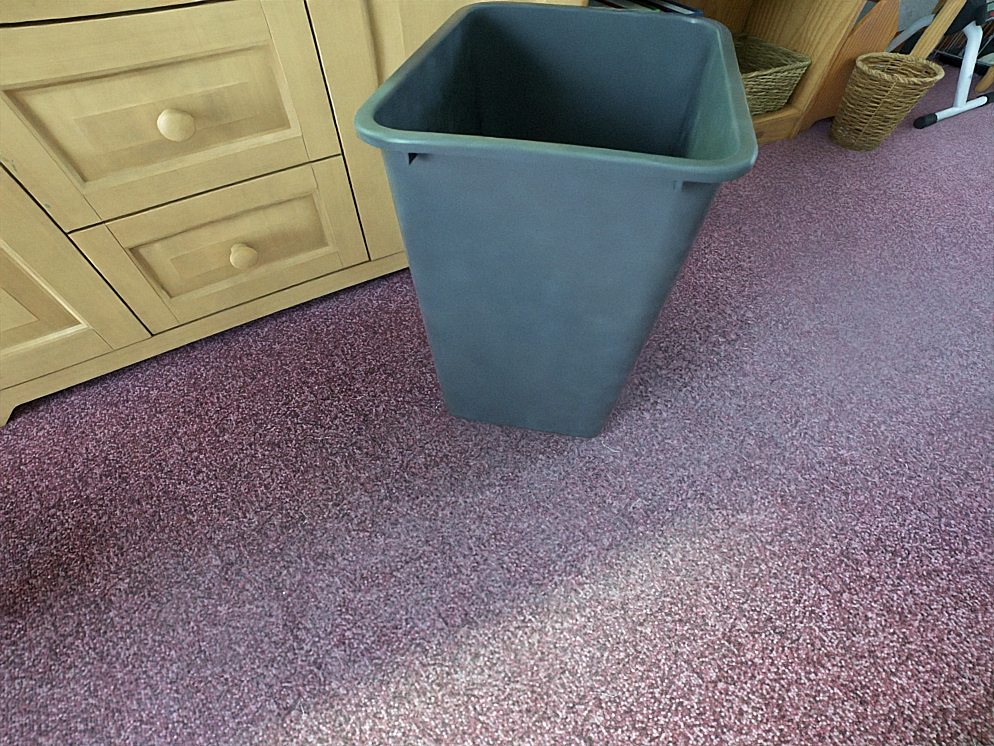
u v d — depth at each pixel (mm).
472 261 488
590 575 653
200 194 659
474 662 588
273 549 669
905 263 1042
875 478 734
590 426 734
